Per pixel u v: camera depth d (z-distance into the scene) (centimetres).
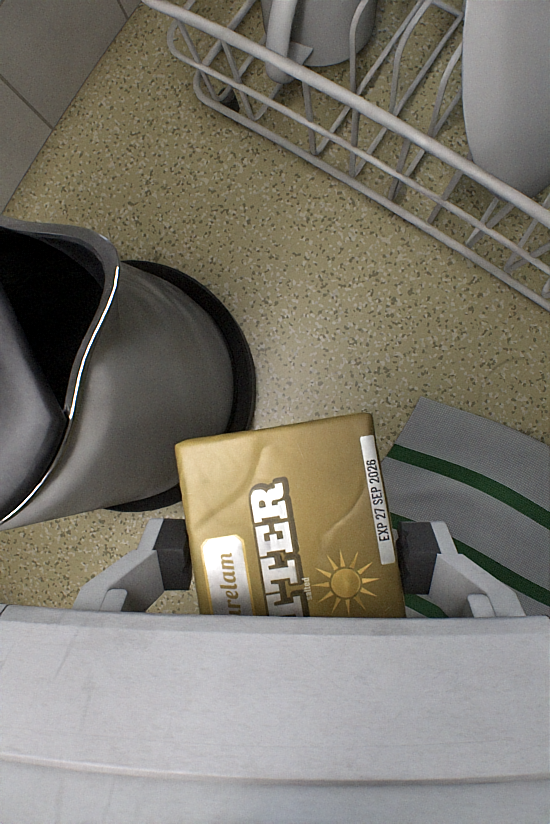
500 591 12.8
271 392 36.0
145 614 11.8
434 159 34.1
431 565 14.7
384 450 35.4
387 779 8.2
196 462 14.7
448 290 34.4
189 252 36.1
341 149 34.7
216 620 11.5
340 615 14.3
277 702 9.6
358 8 24.8
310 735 9.0
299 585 14.4
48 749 8.7
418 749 8.6
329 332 35.4
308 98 24.9
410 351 34.9
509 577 34.8
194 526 14.6
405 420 35.1
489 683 9.7
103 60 36.1
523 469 34.4
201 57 35.3
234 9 34.9
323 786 8.4
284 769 8.4
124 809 8.0
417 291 34.6
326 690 9.8
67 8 30.1
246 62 32.7
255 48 22.8
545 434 34.2
